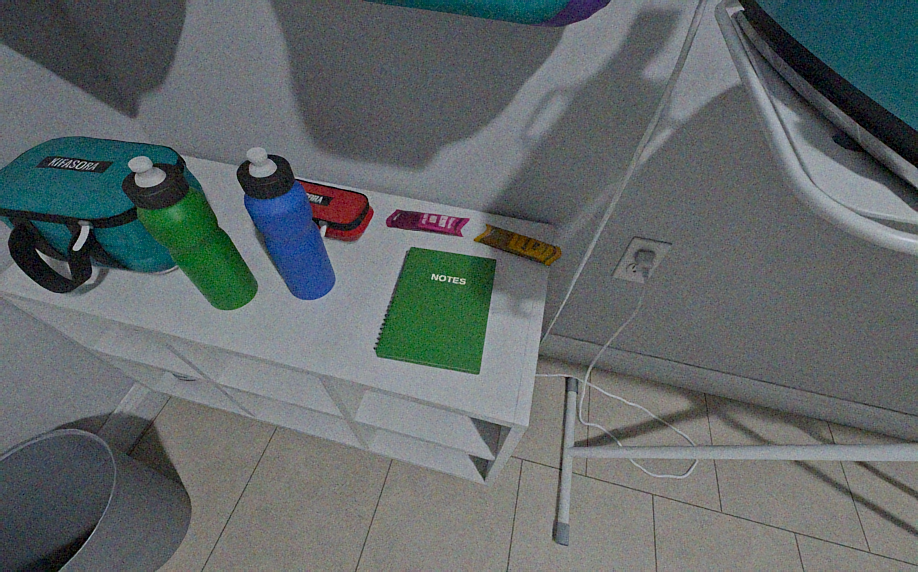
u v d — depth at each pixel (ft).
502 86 1.801
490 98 1.859
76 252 1.695
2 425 2.191
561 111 1.824
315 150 2.381
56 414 2.461
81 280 1.767
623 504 2.848
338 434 2.846
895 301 2.196
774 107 0.740
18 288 1.954
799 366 2.852
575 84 1.716
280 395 2.333
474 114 1.943
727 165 1.830
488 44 1.676
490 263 2.074
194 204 1.482
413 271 2.028
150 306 1.908
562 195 2.192
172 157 1.891
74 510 2.519
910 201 0.574
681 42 1.502
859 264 2.068
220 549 2.629
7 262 2.055
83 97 2.231
